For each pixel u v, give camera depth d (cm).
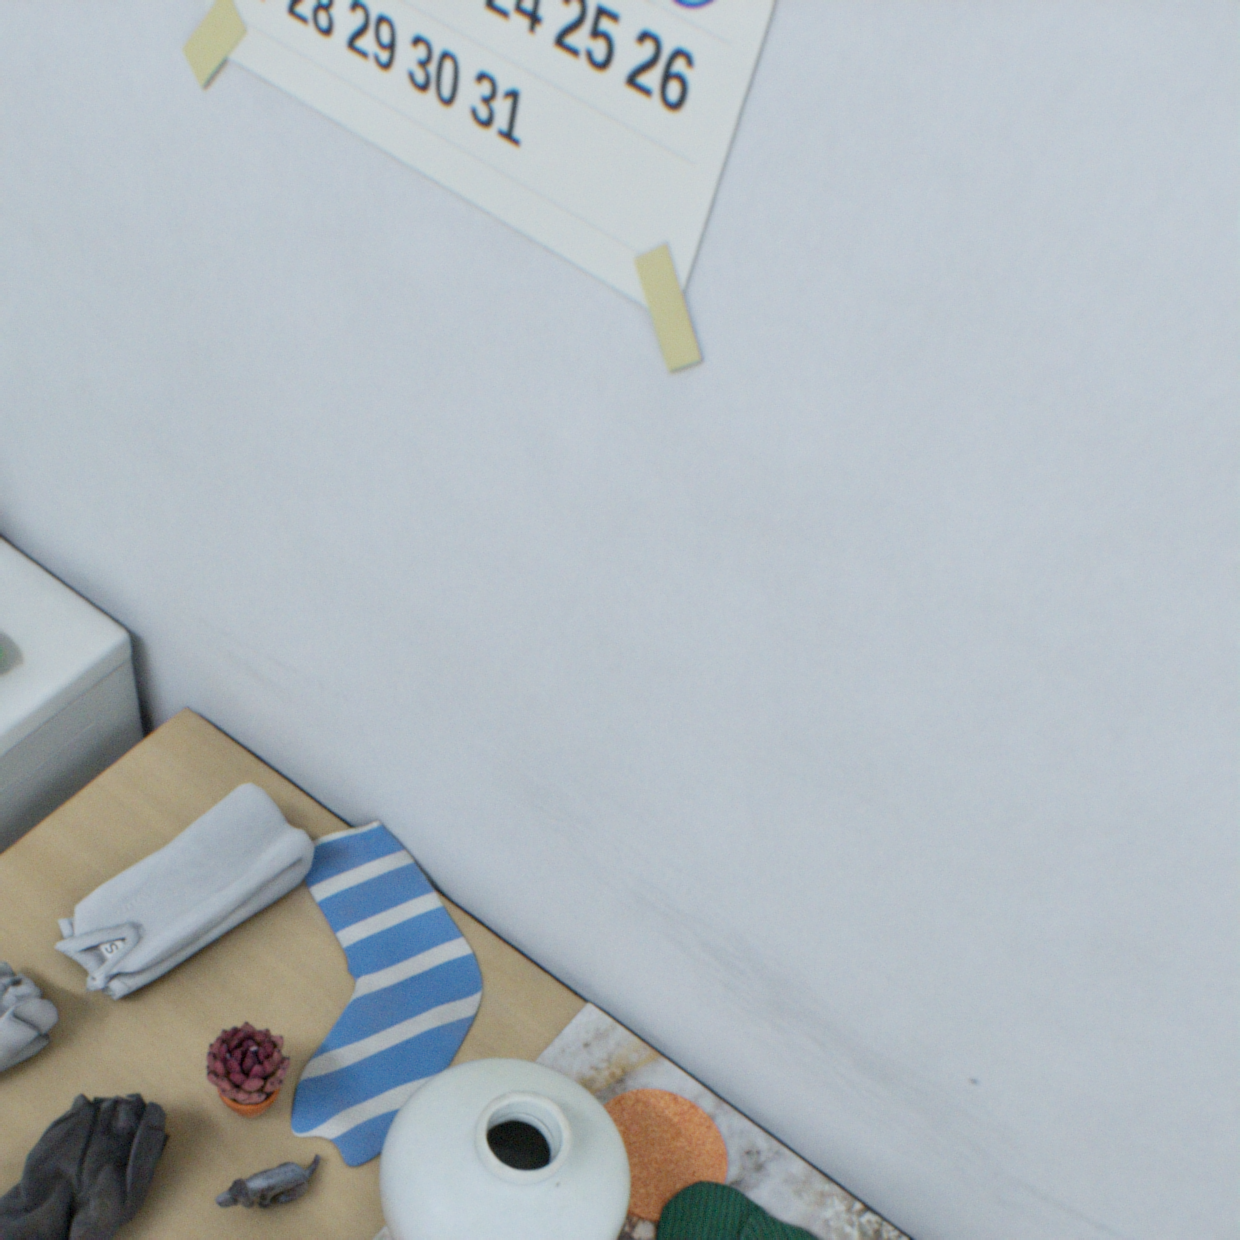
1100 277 39.5
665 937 79.1
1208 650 45.1
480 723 76.7
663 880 75.3
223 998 87.2
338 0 50.0
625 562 60.3
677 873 74.0
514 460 60.6
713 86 43.0
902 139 40.5
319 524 73.8
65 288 74.5
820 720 59.0
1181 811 50.0
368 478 68.3
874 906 65.0
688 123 44.4
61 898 90.0
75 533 93.8
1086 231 38.9
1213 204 36.4
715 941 76.0
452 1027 86.7
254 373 68.6
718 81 42.8
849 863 64.1
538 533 62.8
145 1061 84.9
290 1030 86.4
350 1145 82.5
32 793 99.5
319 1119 83.3
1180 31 34.3
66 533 94.7
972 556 48.5
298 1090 84.2
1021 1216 74.6
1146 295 39.0
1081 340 41.0
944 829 58.6
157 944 83.8
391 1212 71.1
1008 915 59.5
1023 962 60.9
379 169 54.4
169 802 94.0
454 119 50.2
